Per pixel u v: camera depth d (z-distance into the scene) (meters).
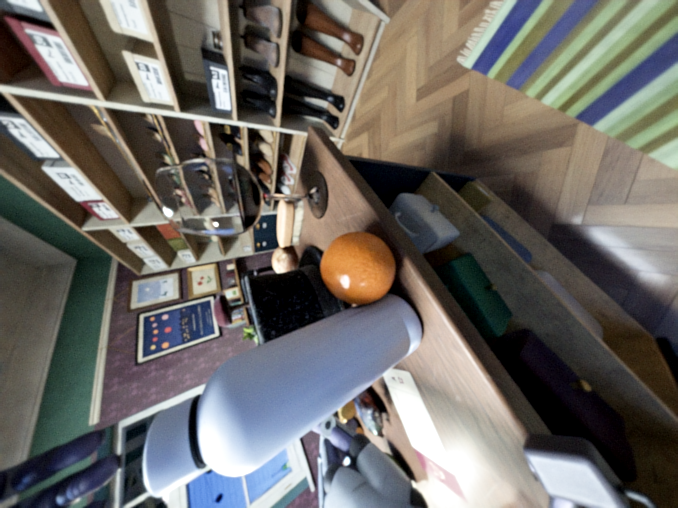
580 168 0.518
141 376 1.386
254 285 0.275
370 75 1.142
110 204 1.118
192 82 1.029
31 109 0.696
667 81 0.376
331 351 0.120
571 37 0.474
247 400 0.090
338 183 0.242
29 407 1.074
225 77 0.880
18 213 1.160
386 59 1.015
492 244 0.411
